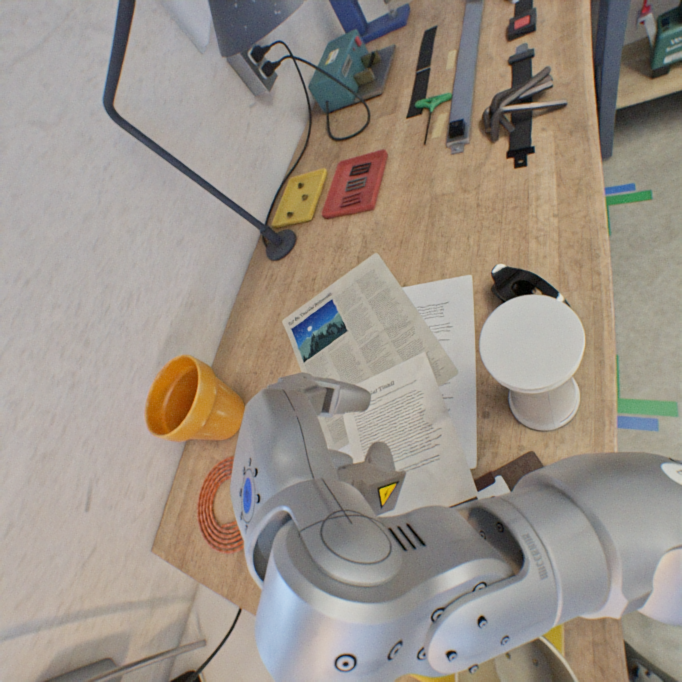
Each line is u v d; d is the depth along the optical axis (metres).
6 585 0.483
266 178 0.926
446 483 0.446
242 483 0.198
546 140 0.594
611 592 0.144
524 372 0.296
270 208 0.913
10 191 0.489
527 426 0.427
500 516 0.153
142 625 0.634
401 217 0.684
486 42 0.795
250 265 0.859
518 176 0.592
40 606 0.513
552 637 0.333
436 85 0.815
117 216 0.617
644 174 1.389
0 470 0.477
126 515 0.620
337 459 0.292
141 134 0.592
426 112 0.787
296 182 0.912
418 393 0.520
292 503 0.146
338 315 0.656
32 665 0.510
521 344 0.307
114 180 0.610
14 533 0.489
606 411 0.394
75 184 0.558
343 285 0.681
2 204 0.482
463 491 0.429
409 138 0.776
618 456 0.193
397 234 0.671
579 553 0.143
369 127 0.869
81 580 0.555
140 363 0.655
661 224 1.279
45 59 0.524
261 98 0.905
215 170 0.793
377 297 0.630
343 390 0.279
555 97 0.624
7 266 0.486
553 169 0.563
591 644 0.319
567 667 0.273
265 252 0.851
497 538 0.166
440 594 0.122
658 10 1.372
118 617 0.600
